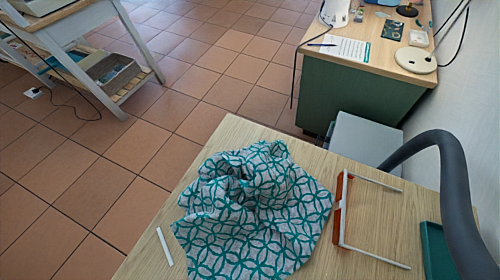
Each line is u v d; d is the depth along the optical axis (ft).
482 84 1.959
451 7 3.196
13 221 3.805
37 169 4.407
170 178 4.304
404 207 1.451
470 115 1.983
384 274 1.225
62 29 3.569
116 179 4.286
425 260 1.246
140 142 4.814
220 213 1.178
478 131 1.816
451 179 1.098
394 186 1.540
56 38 3.532
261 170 1.275
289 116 5.290
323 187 1.491
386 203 1.467
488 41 2.075
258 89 5.863
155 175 4.341
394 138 3.075
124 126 5.082
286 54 6.836
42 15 3.274
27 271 3.364
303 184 1.492
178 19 8.160
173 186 4.205
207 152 1.701
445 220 0.926
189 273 1.211
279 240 1.305
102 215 3.873
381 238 1.337
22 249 3.545
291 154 1.694
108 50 6.923
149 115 5.289
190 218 1.216
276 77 6.166
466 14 2.442
